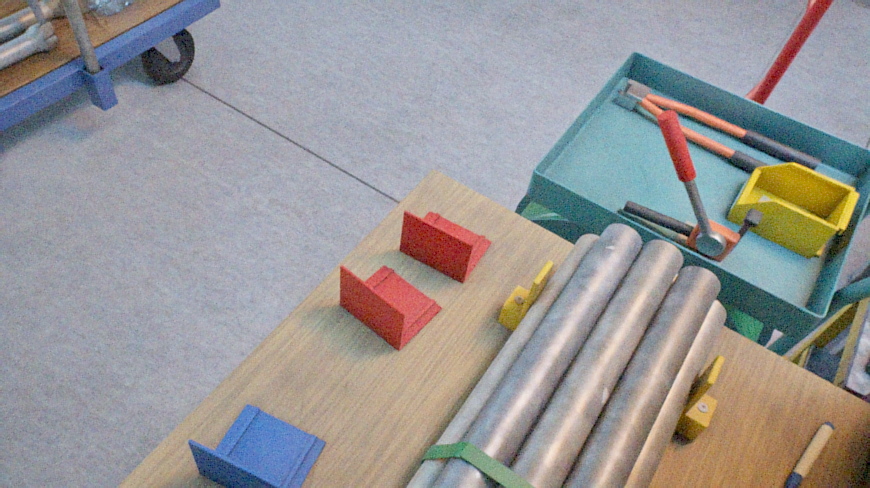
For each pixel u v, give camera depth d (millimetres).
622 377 741
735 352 910
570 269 858
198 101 2370
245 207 2103
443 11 2849
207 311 1868
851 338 1548
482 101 2524
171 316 1849
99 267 1922
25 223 1989
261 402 801
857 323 1567
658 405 716
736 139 1291
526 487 637
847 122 2644
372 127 2380
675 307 788
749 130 1271
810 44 2942
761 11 3068
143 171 2151
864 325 1501
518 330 804
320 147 2294
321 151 2283
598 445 678
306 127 2346
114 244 1973
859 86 2789
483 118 2467
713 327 829
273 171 2206
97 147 2193
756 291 1009
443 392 831
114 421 1664
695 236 1084
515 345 784
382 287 911
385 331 849
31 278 1881
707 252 1071
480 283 936
